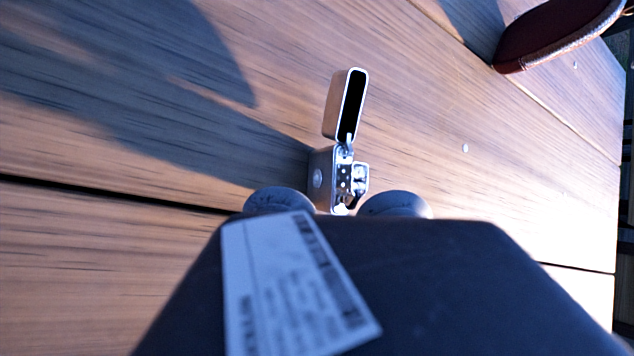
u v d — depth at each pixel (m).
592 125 0.408
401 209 0.090
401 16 0.206
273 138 0.153
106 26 0.116
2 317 0.099
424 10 0.223
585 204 0.388
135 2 0.121
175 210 0.129
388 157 0.197
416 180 0.212
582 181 0.384
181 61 0.130
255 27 0.149
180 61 0.130
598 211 0.414
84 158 0.112
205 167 0.135
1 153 0.100
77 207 0.110
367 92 0.188
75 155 0.110
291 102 0.159
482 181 0.258
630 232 2.550
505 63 0.250
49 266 0.106
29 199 0.103
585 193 0.389
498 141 0.273
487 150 0.263
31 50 0.104
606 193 0.434
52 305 0.106
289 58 0.159
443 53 0.231
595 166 0.411
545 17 0.236
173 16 0.129
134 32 0.121
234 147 0.142
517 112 0.293
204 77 0.135
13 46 0.102
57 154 0.108
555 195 0.338
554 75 0.343
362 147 0.185
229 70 0.142
